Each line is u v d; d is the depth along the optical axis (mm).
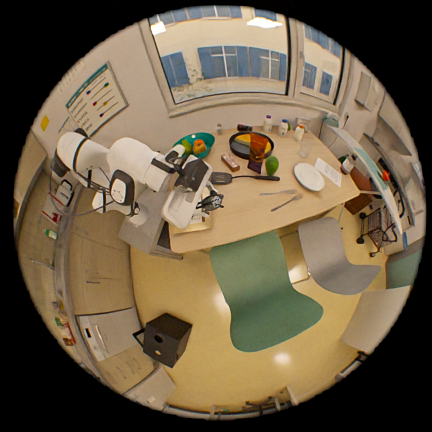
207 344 703
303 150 597
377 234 543
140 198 832
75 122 216
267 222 438
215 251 705
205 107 600
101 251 728
